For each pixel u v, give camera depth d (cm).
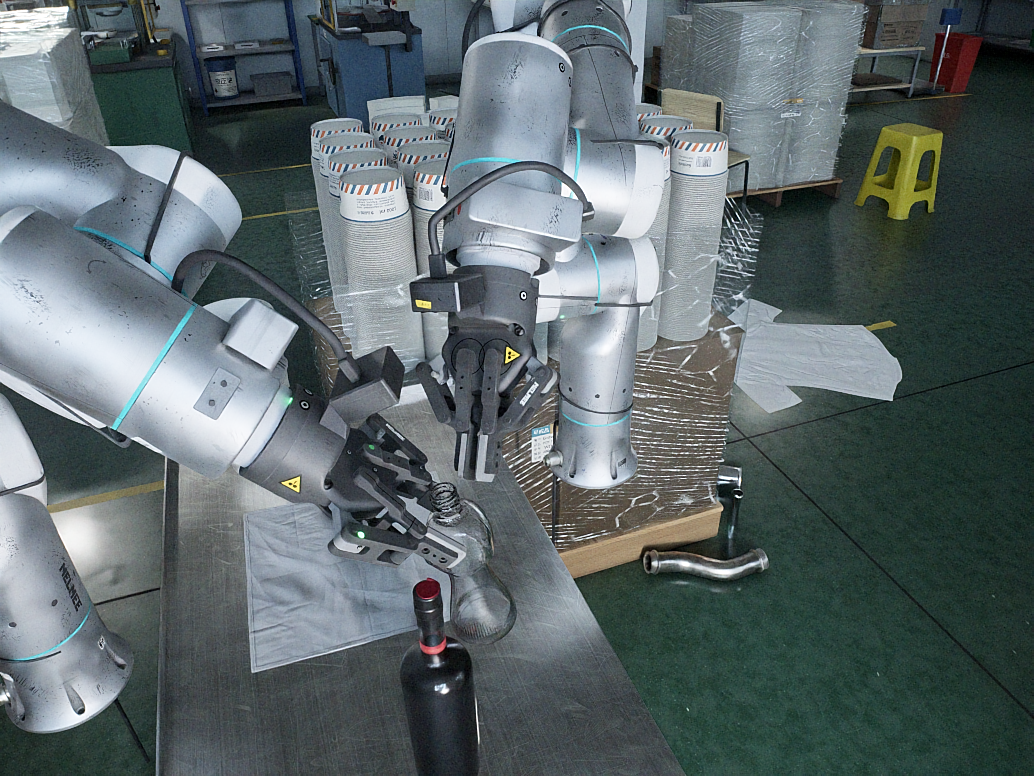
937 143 455.4
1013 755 172.5
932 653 197.6
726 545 233.1
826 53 449.9
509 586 111.0
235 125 695.9
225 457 48.0
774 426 285.1
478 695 95.6
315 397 53.0
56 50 332.8
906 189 459.6
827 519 242.0
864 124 668.3
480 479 61.4
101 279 44.5
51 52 323.1
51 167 54.5
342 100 624.9
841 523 240.3
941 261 412.6
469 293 56.2
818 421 287.4
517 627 104.6
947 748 174.7
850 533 236.4
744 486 256.4
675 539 230.2
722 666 196.1
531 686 96.6
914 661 195.6
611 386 120.1
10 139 54.4
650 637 204.4
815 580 220.3
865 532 236.6
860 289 383.7
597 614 211.4
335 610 107.4
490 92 61.9
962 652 197.5
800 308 366.6
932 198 474.2
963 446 272.7
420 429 144.3
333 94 656.9
